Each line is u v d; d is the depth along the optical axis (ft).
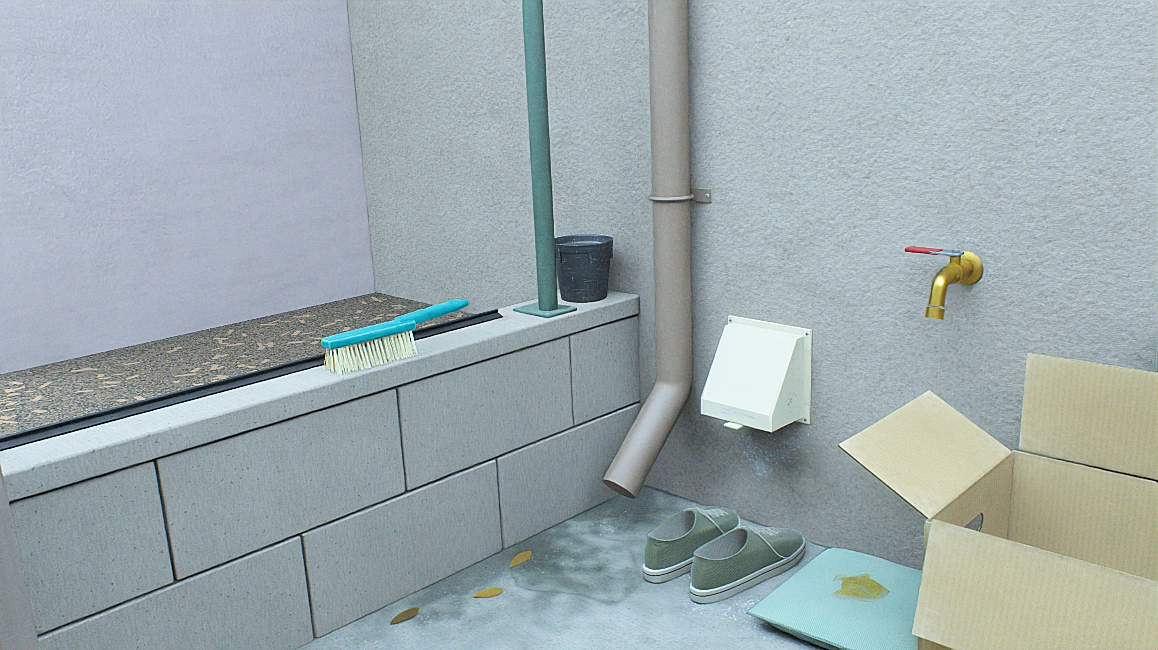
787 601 5.069
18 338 6.891
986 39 4.668
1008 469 4.739
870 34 5.071
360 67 8.341
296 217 8.252
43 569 4.183
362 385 5.155
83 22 6.869
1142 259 4.396
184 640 4.691
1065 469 4.613
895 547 5.628
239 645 4.904
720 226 6.017
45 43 6.722
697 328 6.322
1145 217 4.352
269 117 7.945
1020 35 4.556
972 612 3.935
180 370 6.747
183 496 4.574
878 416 5.522
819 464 5.877
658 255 6.074
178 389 6.327
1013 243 4.785
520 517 6.166
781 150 5.595
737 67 5.684
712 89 5.840
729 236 5.985
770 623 5.107
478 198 7.605
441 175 7.872
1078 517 4.622
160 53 7.268
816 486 5.928
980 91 4.740
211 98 7.588
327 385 5.006
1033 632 3.779
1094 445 4.500
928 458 4.477
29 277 6.880
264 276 8.131
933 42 4.849
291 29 7.960
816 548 5.964
